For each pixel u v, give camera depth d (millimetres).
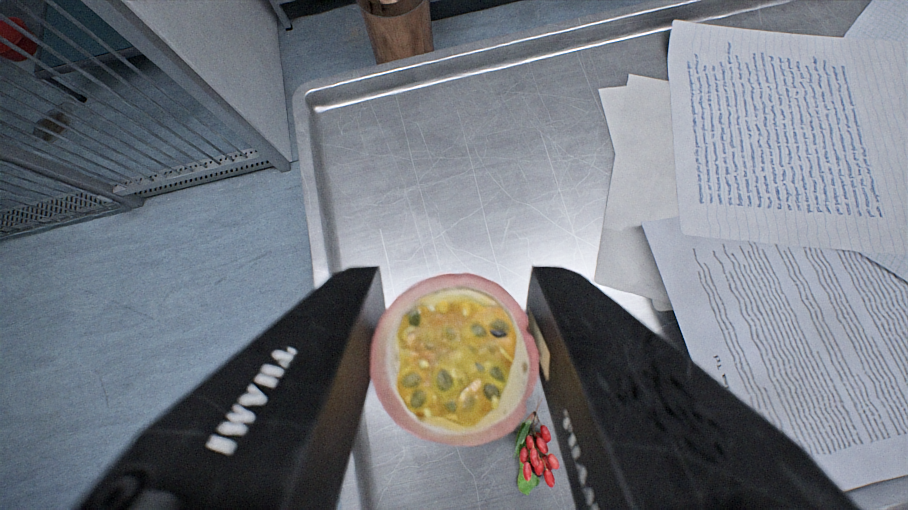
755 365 218
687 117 268
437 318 94
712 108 268
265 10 1295
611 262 242
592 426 56
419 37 1069
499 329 92
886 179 243
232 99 894
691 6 281
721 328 225
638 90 278
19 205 1242
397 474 216
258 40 1160
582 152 267
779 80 271
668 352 68
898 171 244
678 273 232
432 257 253
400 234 259
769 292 228
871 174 244
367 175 275
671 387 60
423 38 1088
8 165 850
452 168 271
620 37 293
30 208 1235
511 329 91
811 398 211
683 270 234
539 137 273
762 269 232
